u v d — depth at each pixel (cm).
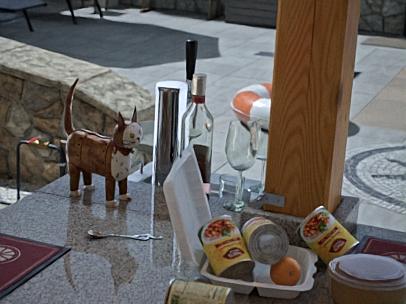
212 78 770.3
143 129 404.1
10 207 195.9
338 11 168.4
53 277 162.9
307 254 171.2
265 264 160.2
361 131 625.0
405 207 477.8
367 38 1011.9
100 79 447.5
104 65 801.3
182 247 159.5
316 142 176.9
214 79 766.8
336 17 168.9
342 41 170.1
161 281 163.5
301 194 181.0
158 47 900.4
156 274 166.3
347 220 184.5
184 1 1151.8
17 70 438.9
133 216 194.2
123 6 1176.0
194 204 173.9
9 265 165.9
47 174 450.1
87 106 430.8
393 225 451.9
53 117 441.7
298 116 177.0
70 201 201.3
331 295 161.3
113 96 435.5
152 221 191.9
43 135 444.8
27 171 455.4
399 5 1046.0
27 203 198.8
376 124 645.6
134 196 206.5
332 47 170.7
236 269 160.6
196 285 145.5
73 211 195.4
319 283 165.9
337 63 171.1
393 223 454.6
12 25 986.9
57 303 153.1
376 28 1064.4
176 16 1112.3
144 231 186.3
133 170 440.6
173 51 883.3
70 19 1048.0
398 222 456.4
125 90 448.2
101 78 449.1
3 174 463.1
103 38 935.3
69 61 465.9
